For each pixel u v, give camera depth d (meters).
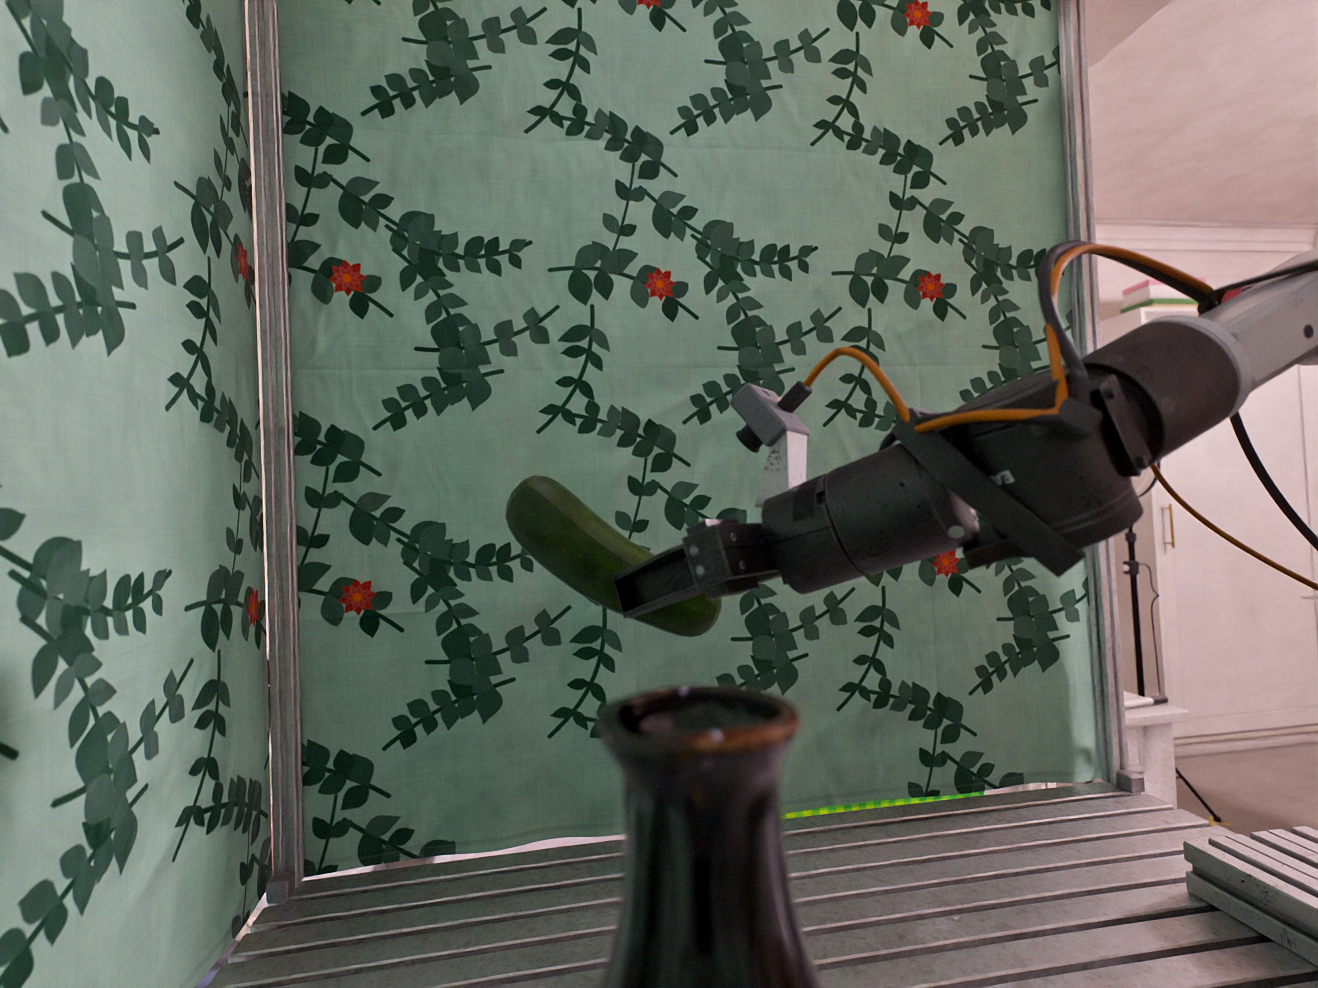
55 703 0.366
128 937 0.420
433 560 0.681
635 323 0.719
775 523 0.350
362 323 0.674
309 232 0.667
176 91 0.516
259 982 0.502
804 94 0.761
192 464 0.514
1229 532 3.209
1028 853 0.631
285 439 0.635
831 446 0.755
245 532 0.600
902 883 0.589
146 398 0.462
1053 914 0.539
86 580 0.392
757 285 0.744
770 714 0.159
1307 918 0.477
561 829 0.696
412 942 0.537
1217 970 0.473
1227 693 3.177
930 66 0.787
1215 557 3.192
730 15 0.750
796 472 0.372
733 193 0.744
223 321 0.569
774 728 0.137
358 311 0.674
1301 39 2.318
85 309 0.402
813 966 0.149
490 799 0.676
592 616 0.701
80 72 0.410
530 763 0.691
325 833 0.649
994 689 0.774
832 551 0.334
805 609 0.743
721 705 0.170
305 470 0.658
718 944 0.133
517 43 0.712
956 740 0.763
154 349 0.474
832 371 0.758
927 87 0.785
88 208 0.410
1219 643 3.179
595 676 0.700
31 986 0.348
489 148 0.700
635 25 0.731
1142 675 2.467
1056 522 0.285
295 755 0.629
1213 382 0.297
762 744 0.133
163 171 0.494
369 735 0.662
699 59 0.744
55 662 0.366
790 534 0.344
